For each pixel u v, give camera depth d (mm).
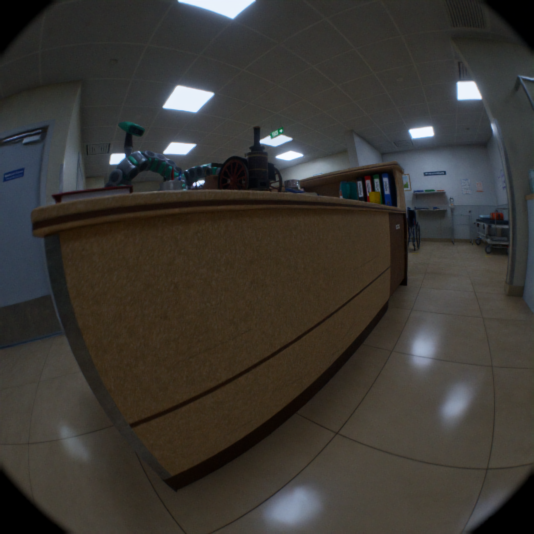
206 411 410
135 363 308
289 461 455
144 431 298
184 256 379
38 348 949
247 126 3493
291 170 6675
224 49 1404
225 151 4685
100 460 331
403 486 248
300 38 1297
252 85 2191
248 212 480
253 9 864
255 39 1302
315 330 702
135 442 276
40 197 1065
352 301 908
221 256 436
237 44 1353
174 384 360
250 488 357
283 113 3091
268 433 576
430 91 1806
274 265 546
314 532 181
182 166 5204
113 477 283
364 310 1036
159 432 322
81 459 289
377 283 1170
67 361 906
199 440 389
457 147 3552
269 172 688
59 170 1167
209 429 412
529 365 334
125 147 1101
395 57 1338
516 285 937
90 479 223
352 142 3820
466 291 1387
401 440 424
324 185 2339
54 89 804
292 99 2632
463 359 669
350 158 3957
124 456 396
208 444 407
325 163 5738
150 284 335
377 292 1183
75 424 447
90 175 3779
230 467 438
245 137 4010
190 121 2921
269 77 2035
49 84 718
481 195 3406
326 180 2077
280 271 563
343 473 372
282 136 4134
